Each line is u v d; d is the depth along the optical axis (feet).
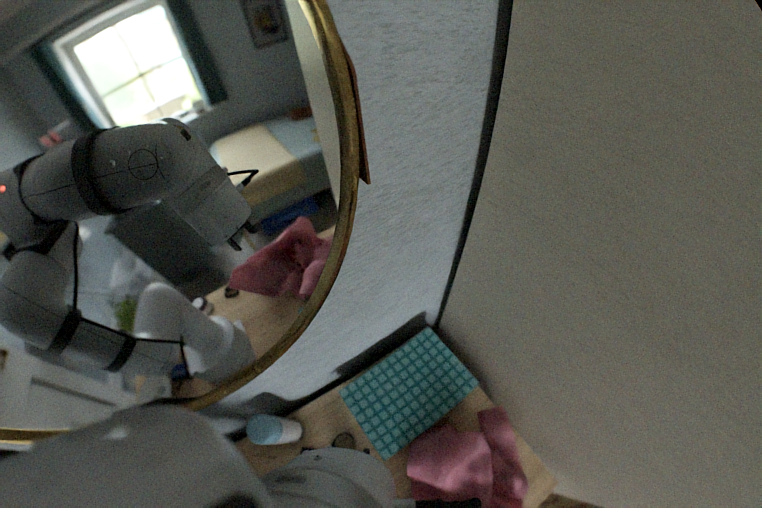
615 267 0.552
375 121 0.561
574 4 0.317
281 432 1.147
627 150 0.401
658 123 0.312
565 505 2.484
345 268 0.886
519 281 0.966
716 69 0.165
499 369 1.440
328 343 1.220
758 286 0.206
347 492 0.260
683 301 0.385
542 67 0.475
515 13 0.437
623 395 0.637
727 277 0.270
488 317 1.305
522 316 1.040
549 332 0.915
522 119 0.614
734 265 0.251
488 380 1.651
